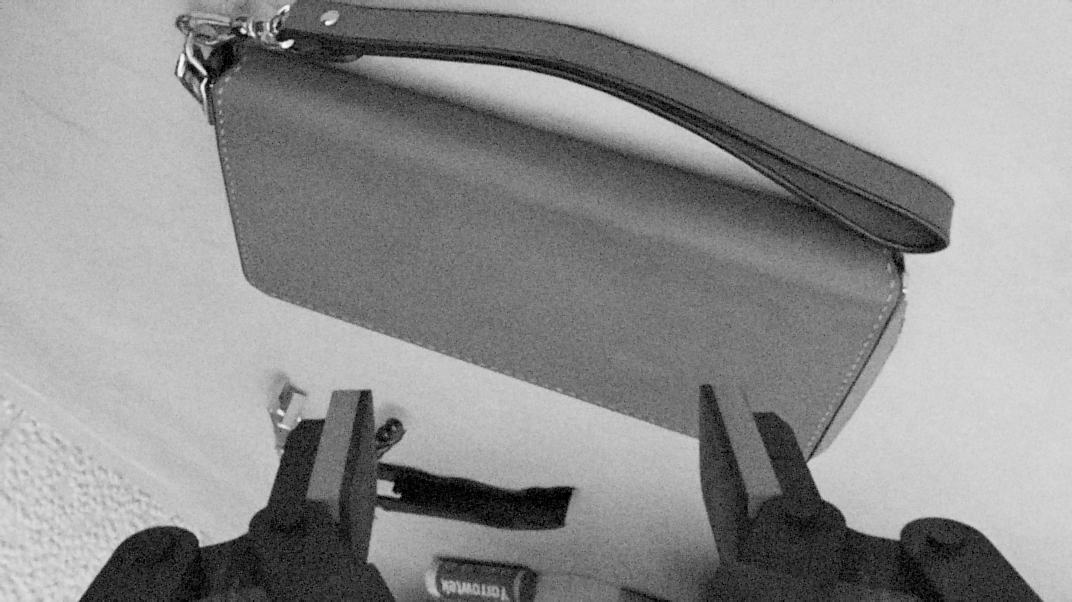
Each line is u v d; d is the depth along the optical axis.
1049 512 0.354
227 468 0.569
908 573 0.177
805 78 0.263
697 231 0.283
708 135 0.268
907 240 0.274
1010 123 0.252
